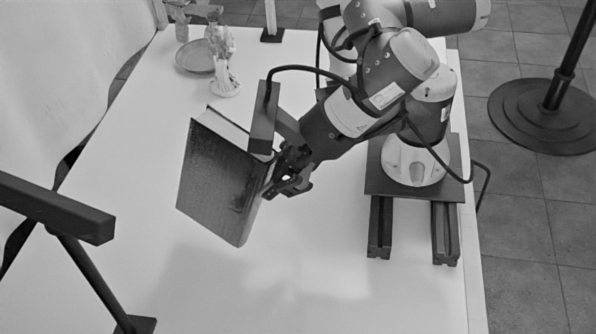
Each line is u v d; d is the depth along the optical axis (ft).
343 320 2.579
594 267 5.666
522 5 9.577
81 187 3.271
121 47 4.132
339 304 2.641
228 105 3.790
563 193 6.411
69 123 3.422
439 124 2.715
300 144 2.161
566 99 7.449
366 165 3.112
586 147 6.885
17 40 2.878
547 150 6.871
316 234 2.952
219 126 2.292
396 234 2.932
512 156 6.886
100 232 1.646
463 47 8.697
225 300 2.679
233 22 9.518
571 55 6.566
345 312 2.608
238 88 3.877
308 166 2.116
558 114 7.228
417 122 2.657
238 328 2.568
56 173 4.889
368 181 3.021
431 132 2.742
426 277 2.732
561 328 5.193
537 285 5.537
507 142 7.078
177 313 2.637
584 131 7.038
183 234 2.985
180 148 3.489
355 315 2.595
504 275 5.636
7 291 2.762
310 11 9.697
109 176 3.329
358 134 2.050
